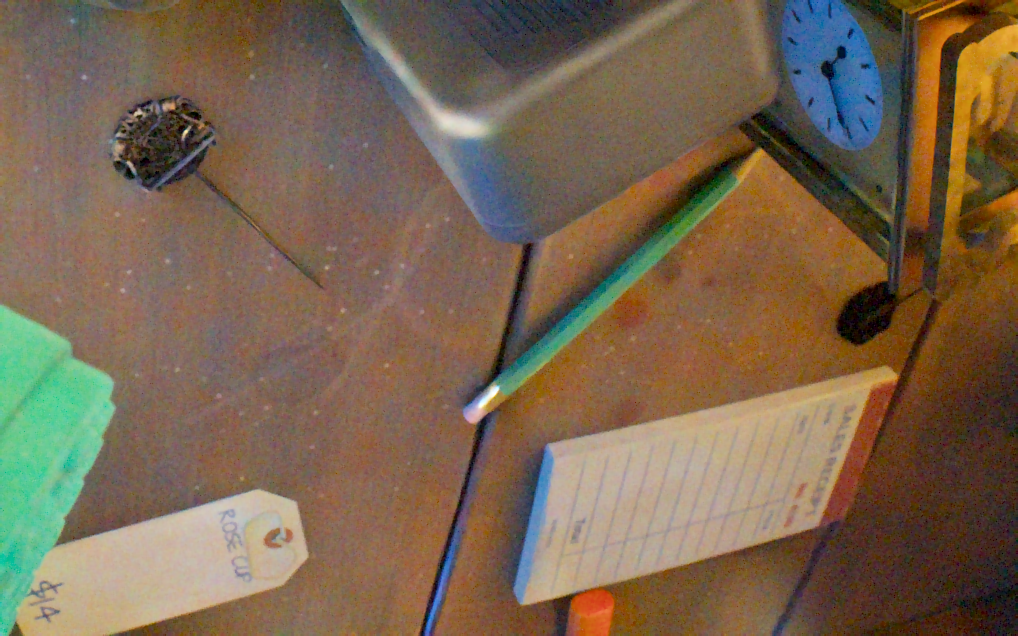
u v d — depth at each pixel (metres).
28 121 0.337
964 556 0.565
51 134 0.340
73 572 0.417
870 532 0.526
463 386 0.416
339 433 0.414
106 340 0.376
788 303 0.436
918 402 0.487
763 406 0.451
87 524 0.410
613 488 0.447
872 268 0.440
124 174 0.345
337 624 0.462
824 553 0.524
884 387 0.461
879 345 0.462
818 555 0.525
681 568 0.499
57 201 0.350
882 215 0.289
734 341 0.439
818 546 0.524
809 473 0.475
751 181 0.404
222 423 0.401
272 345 0.390
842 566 0.534
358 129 0.360
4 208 0.348
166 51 0.336
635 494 0.452
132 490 0.406
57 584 0.418
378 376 0.405
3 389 0.063
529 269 0.400
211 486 0.413
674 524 0.467
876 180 0.291
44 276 0.361
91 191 0.351
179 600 0.435
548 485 0.438
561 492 0.440
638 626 0.513
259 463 0.412
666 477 0.451
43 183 0.347
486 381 0.418
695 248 0.412
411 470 0.430
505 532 0.458
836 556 0.528
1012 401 0.509
